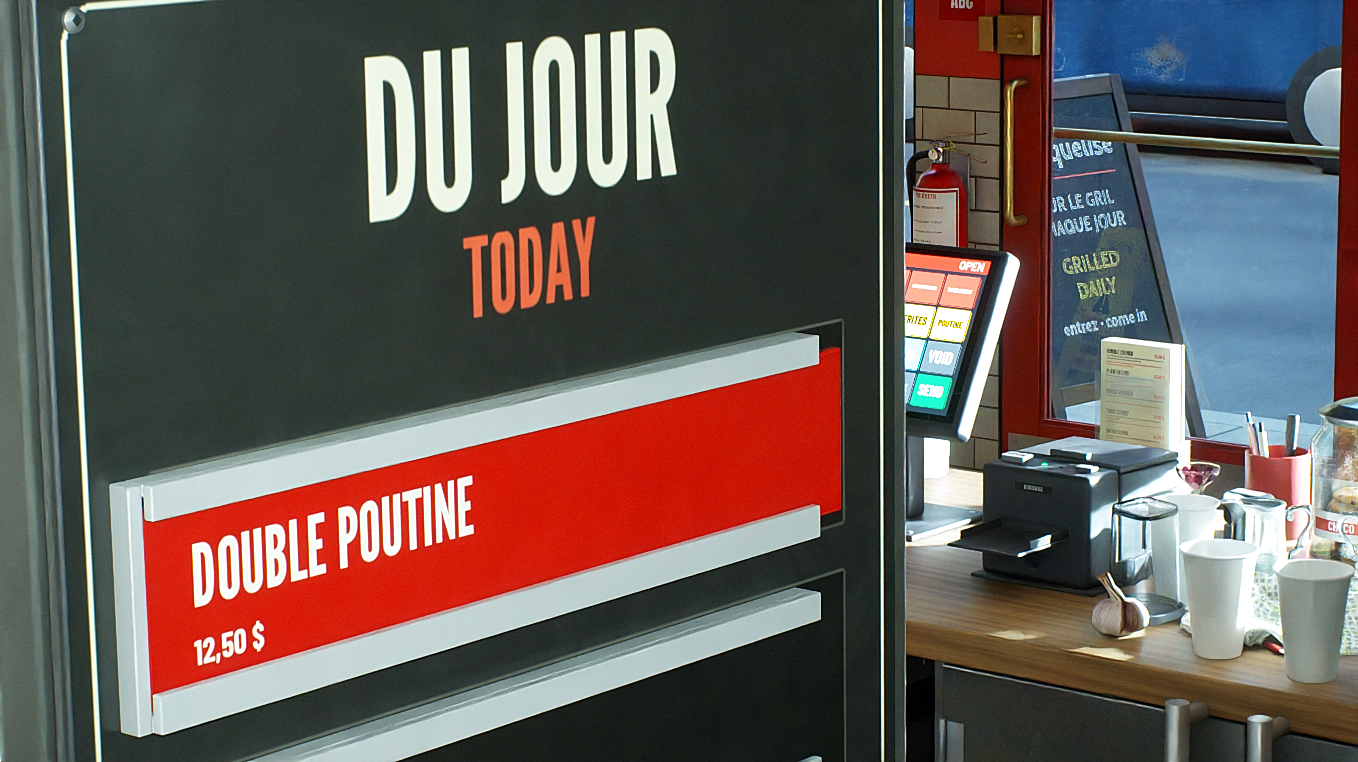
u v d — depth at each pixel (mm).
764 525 865
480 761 802
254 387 731
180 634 716
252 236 726
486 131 780
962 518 3925
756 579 880
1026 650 3394
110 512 703
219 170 716
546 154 797
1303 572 3267
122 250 697
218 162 715
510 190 788
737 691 879
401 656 764
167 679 714
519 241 793
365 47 746
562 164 802
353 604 756
